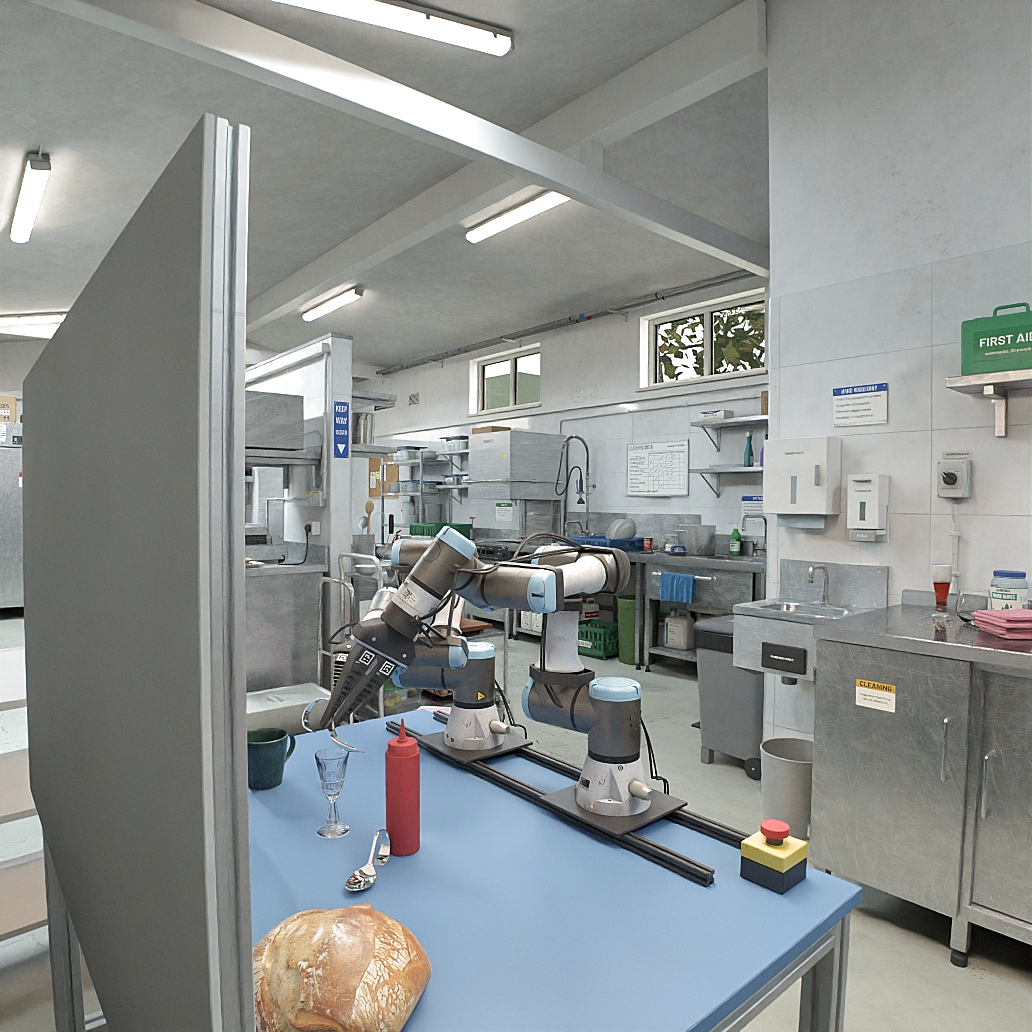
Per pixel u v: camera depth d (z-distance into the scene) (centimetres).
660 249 519.0
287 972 66.2
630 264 549.6
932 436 244.9
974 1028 155.1
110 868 61.5
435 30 268.4
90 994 165.6
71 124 306.7
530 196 477.2
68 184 371.2
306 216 500.3
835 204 270.9
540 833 112.6
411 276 637.8
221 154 38.0
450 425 819.4
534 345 718.2
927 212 244.7
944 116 239.0
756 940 83.8
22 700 162.7
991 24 225.8
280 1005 64.4
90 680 66.8
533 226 516.3
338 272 589.8
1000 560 228.7
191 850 40.2
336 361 371.3
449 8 268.0
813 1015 95.7
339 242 583.3
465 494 803.7
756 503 519.9
